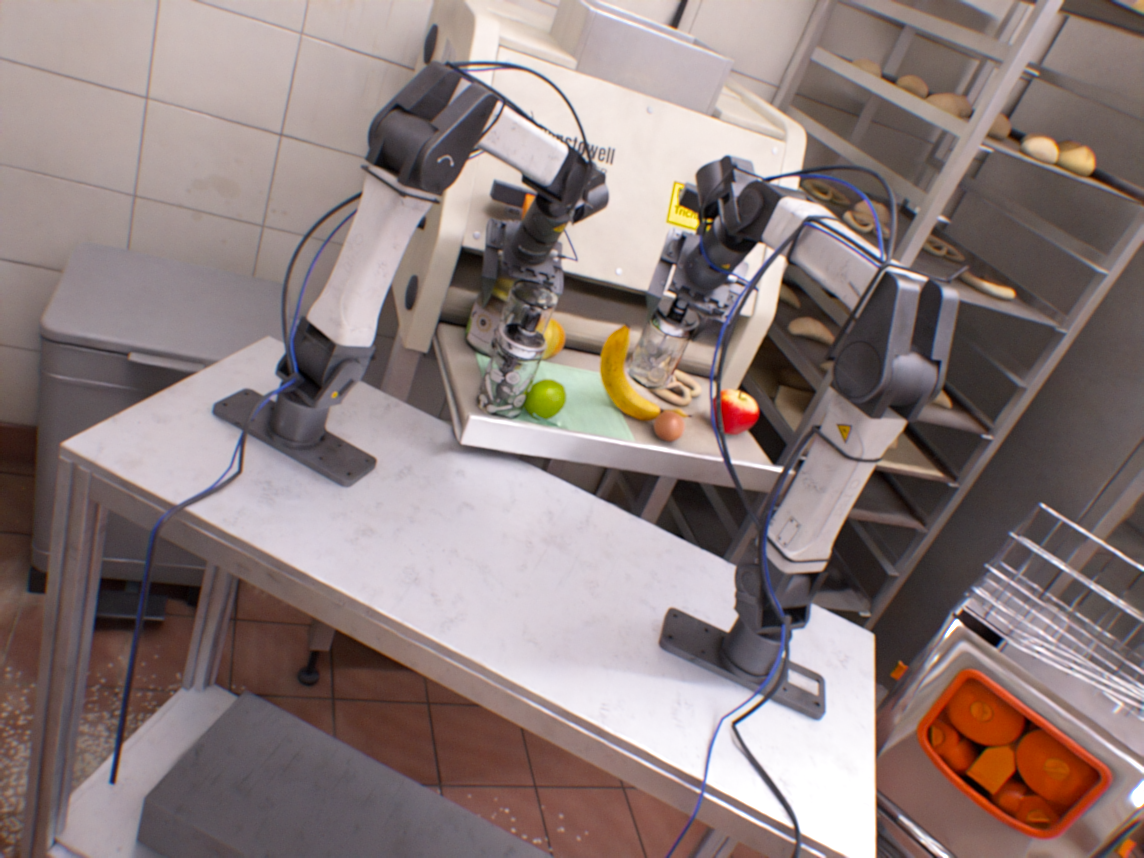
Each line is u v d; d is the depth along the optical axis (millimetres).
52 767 1207
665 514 2607
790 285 2265
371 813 1397
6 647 1707
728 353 1618
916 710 1665
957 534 2140
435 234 1365
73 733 1211
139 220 1881
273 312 1818
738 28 1945
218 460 1036
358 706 1871
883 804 1741
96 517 1032
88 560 1064
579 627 1012
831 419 922
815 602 2056
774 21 1955
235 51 1747
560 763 1928
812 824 889
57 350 1543
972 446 2141
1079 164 1631
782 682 1039
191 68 1746
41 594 1831
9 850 1415
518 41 1379
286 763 1418
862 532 2147
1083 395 1897
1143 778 1446
